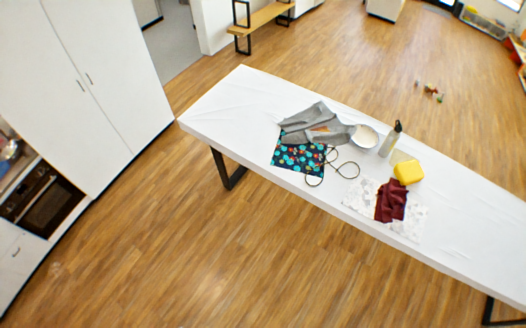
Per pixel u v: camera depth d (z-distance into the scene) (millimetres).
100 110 1660
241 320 1499
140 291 1584
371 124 1574
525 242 995
